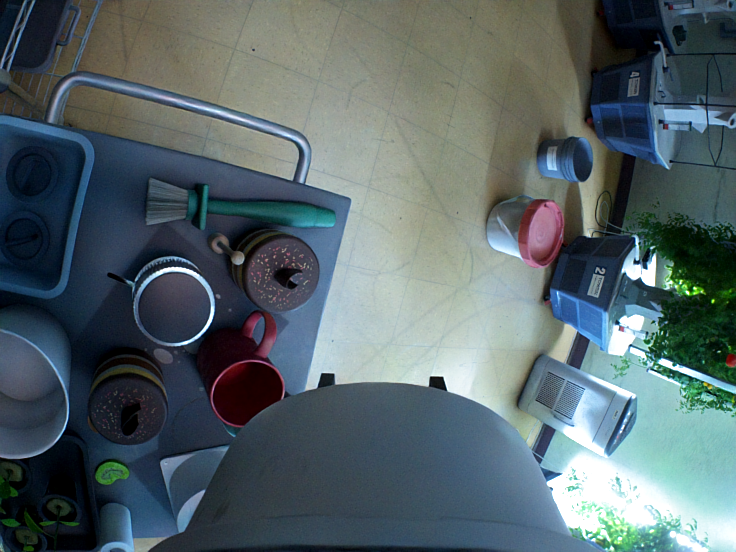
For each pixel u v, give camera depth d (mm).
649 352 1515
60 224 316
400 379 1757
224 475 63
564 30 1810
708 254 1301
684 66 2038
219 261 424
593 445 1916
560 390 2181
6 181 263
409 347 1733
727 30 1663
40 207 300
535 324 2277
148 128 966
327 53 1186
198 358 419
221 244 380
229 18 985
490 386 2179
